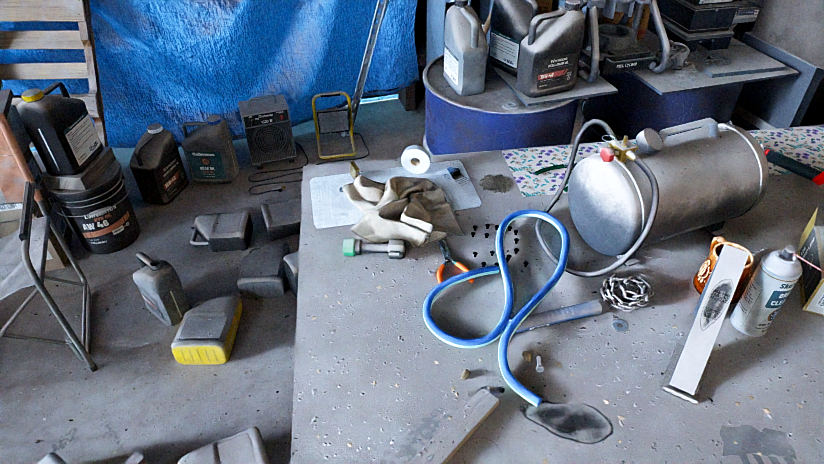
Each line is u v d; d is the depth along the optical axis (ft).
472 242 4.135
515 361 3.302
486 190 4.638
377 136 11.002
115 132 10.133
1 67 8.493
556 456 2.839
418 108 11.876
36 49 8.908
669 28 7.105
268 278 7.474
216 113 10.680
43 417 6.288
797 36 6.477
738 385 3.139
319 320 3.576
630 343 3.387
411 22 10.473
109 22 9.414
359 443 2.916
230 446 5.640
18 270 6.159
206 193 9.620
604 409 3.042
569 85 6.105
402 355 3.351
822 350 3.311
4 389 6.585
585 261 3.955
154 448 5.983
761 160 3.772
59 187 7.660
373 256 4.036
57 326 7.341
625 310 3.557
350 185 4.626
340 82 10.858
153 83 10.032
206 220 8.469
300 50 10.205
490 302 3.669
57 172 7.518
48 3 8.160
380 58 10.854
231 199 9.471
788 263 3.076
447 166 4.910
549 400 3.093
